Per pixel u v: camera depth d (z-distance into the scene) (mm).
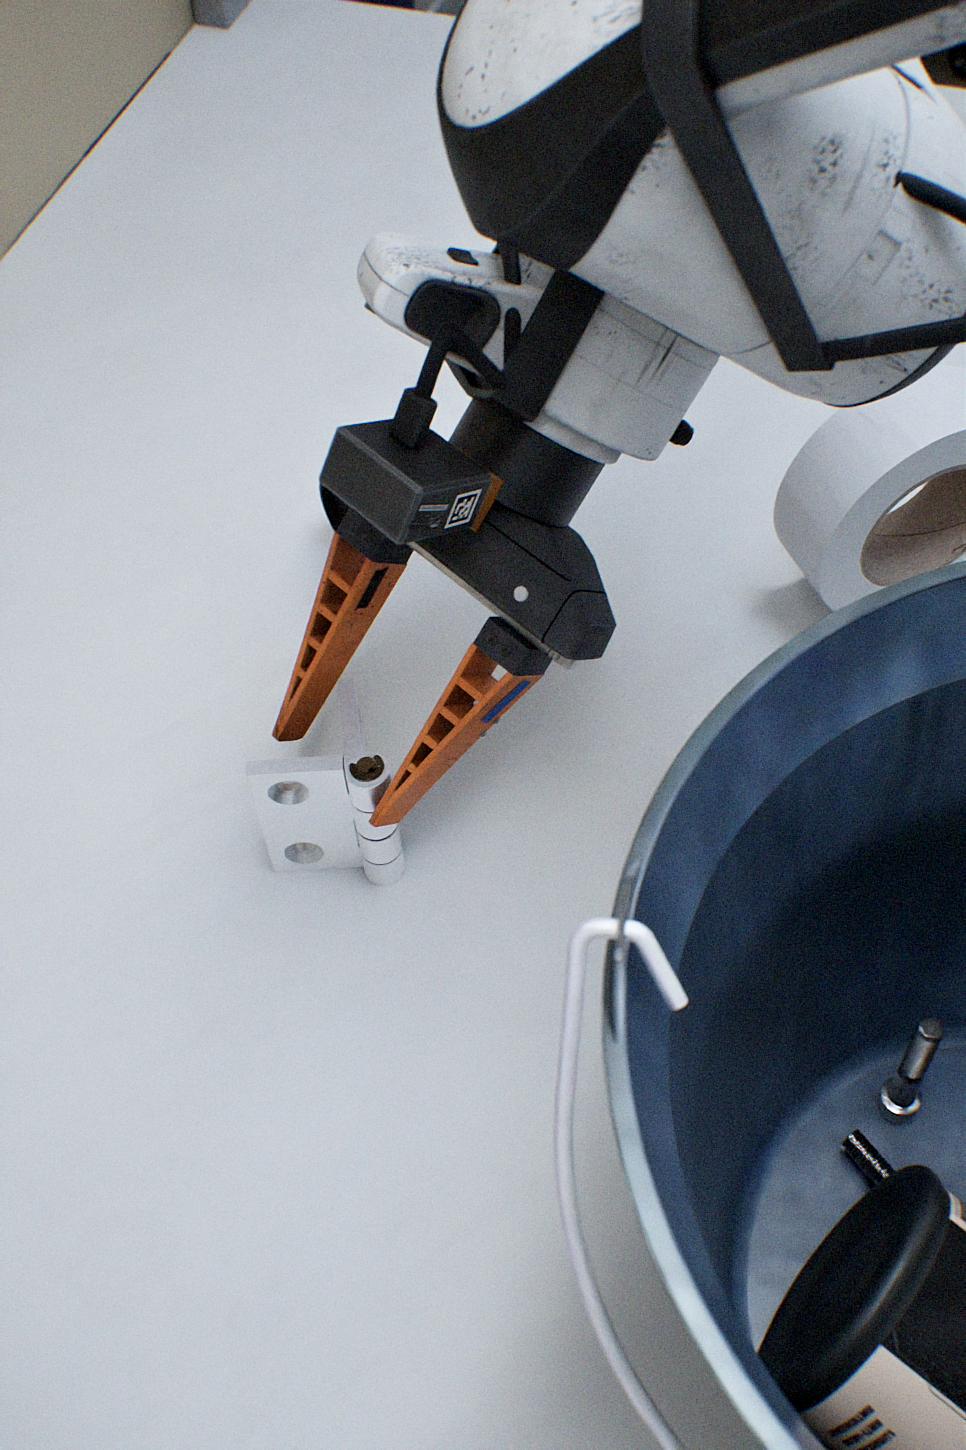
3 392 890
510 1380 561
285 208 982
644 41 372
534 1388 559
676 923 429
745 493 818
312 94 1057
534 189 414
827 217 433
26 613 790
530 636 595
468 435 579
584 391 544
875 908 553
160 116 1049
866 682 471
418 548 617
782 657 449
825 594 725
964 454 685
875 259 445
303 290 933
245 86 1066
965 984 605
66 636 780
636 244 430
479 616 776
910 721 490
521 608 583
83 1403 563
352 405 871
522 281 544
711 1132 511
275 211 981
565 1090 403
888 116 438
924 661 477
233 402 877
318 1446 551
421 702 745
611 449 576
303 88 1062
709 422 851
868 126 432
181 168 1013
